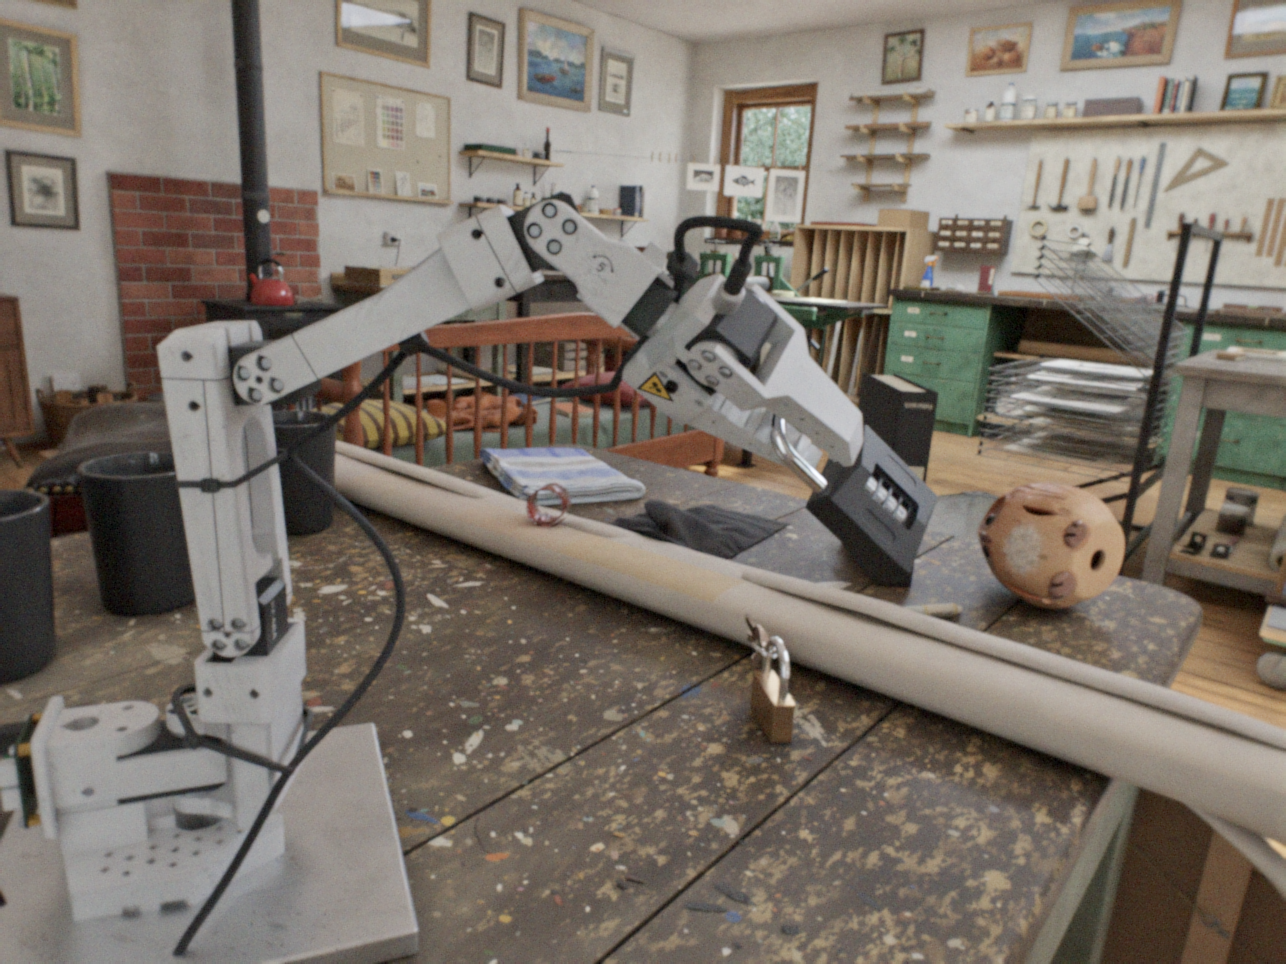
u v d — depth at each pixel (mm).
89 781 401
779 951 415
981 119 6055
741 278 342
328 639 706
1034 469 4911
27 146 3976
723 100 7453
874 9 6071
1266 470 4717
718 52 7262
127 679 628
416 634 723
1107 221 5641
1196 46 5231
